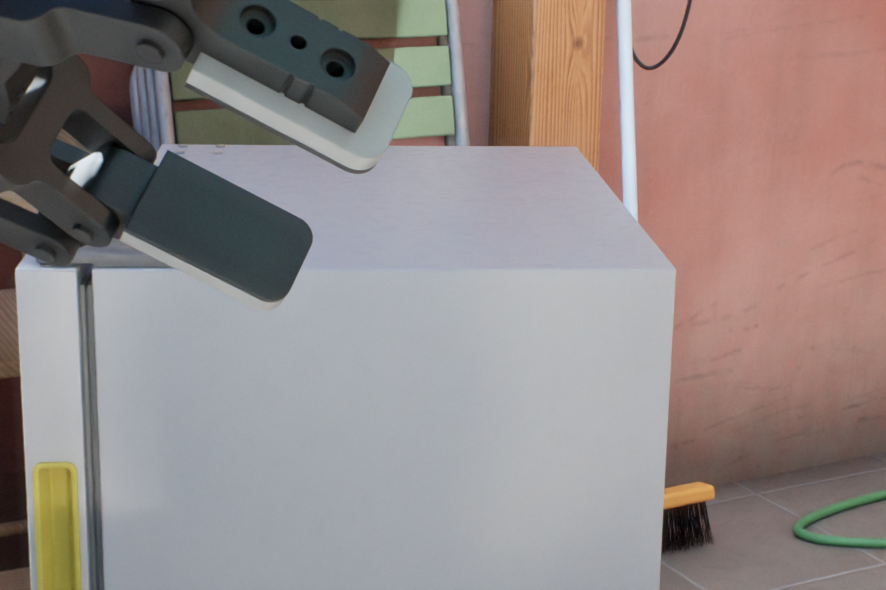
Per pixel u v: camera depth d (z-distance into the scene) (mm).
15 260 2322
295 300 1127
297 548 1175
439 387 1150
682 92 2798
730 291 2956
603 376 1157
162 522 1163
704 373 2974
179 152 1523
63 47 296
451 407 1155
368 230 1237
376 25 2346
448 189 1389
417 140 2424
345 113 295
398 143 2410
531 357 1149
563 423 1164
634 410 1165
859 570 2707
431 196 1361
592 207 1329
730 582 2651
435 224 1260
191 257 355
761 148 2909
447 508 1175
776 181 2943
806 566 2717
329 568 1181
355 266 1130
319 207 1312
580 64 2535
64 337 1123
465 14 2565
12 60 313
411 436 1159
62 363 1127
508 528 1182
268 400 1144
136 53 290
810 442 3138
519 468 1171
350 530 1175
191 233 357
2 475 2391
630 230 1251
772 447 3096
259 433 1150
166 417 1143
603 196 1371
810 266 3031
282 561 1177
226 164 1479
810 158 2967
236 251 359
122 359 1129
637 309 1145
